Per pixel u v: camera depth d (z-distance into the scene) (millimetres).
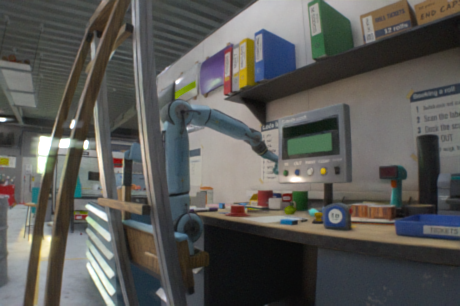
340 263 647
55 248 575
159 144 802
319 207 1503
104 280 1880
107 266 1830
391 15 981
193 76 2727
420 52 1042
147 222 1829
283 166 1294
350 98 1387
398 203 940
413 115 1114
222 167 2281
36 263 850
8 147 9606
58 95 7808
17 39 4391
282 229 772
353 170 1352
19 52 4834
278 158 1326
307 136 1192
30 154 10206
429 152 873
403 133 1151
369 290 575
